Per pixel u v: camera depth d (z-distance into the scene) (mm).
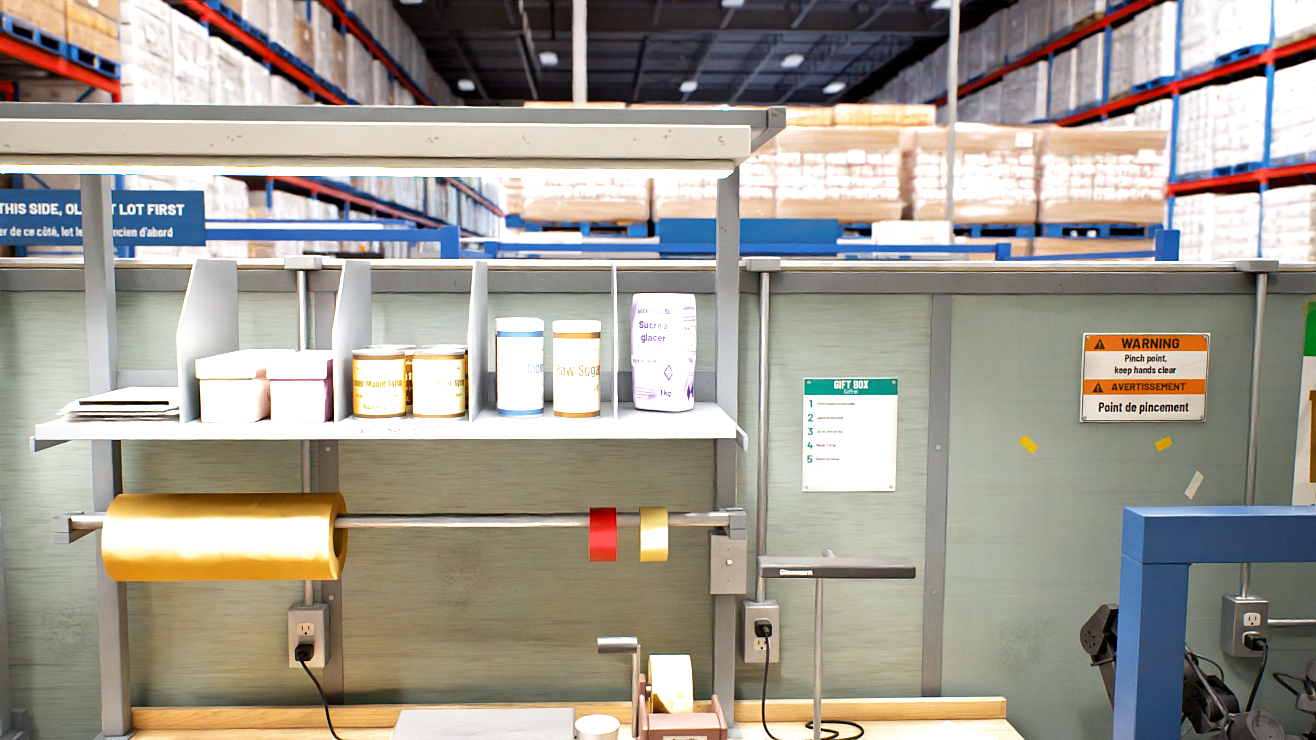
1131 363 2176
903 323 2155
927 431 2176
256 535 1837
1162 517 1738
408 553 2158
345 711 2129
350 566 2155
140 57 10930
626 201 10627
